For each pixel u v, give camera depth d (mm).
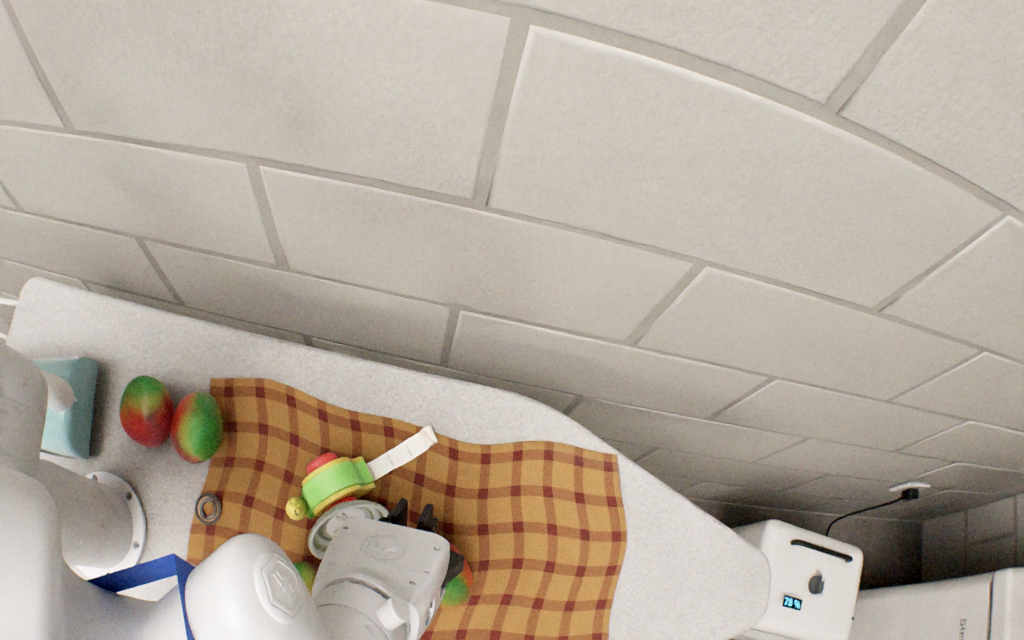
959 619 961
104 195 655
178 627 312
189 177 601
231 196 627
